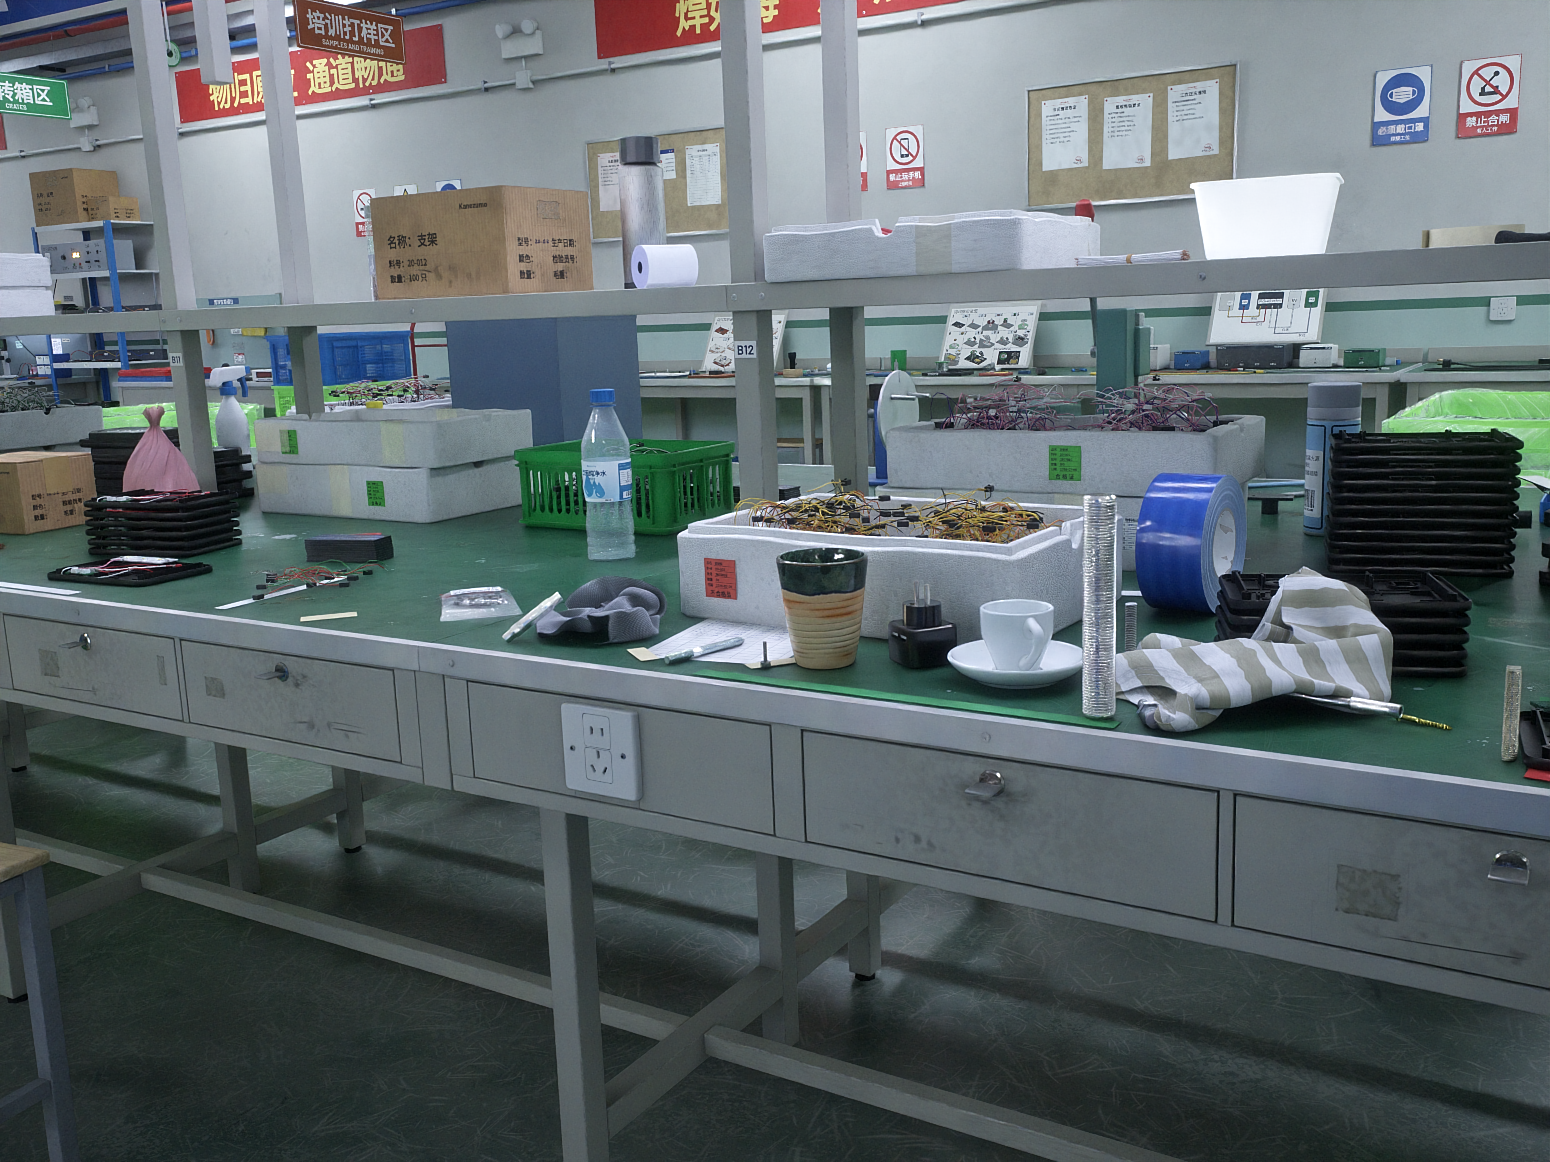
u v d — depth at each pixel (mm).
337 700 1506
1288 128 5729
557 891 1600
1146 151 6027
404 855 2867
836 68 2003
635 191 2100
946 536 1429
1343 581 1275
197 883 2408
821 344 7042
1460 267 1392
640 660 1326
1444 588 1184
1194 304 6044
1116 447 1638
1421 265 1410
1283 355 5545
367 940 2174
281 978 2353
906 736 1135
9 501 2315
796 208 6984
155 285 9598
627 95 7399
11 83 8598
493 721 1387
